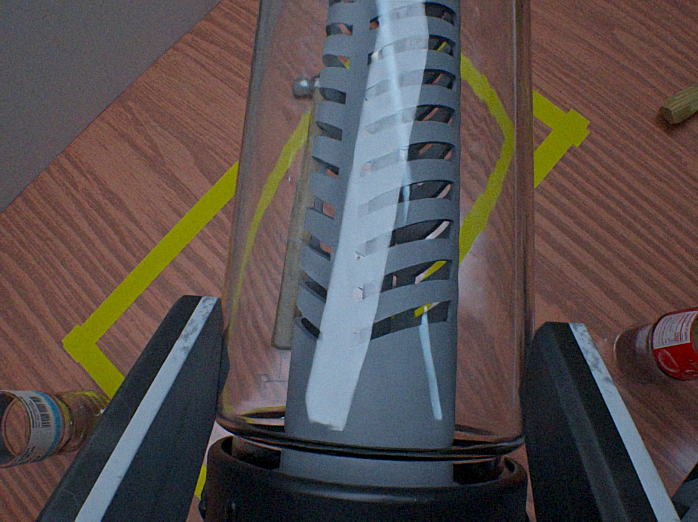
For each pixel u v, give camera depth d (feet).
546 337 0.311
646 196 1.787
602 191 1.803
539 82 1.922
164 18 1.946
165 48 2.058
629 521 0.197
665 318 1.387
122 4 1.754
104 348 1.793
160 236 1.879
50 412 1.372
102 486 0.205
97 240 1.894
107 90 1.972
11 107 1.682
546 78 1.925
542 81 1.923
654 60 1.914
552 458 0.272
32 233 1.922
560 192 1.813
